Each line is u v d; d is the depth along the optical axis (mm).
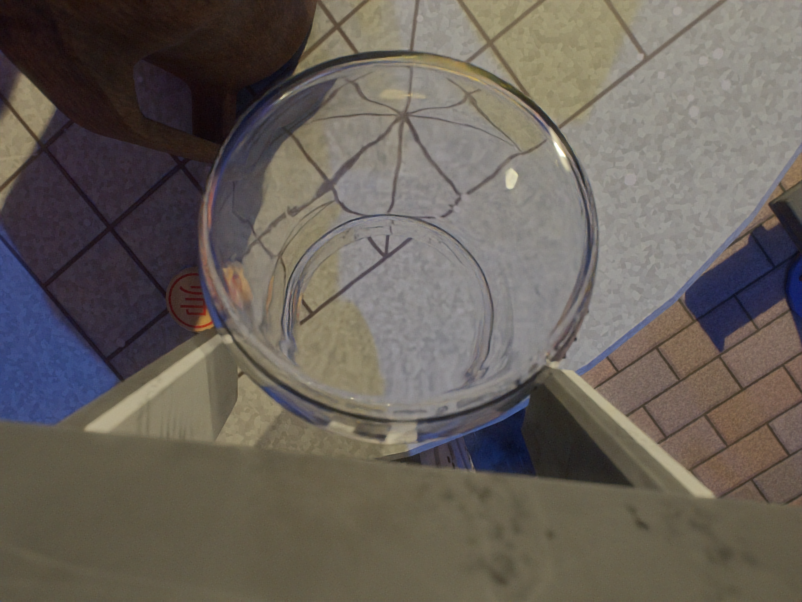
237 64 204
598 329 247
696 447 987
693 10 221
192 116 232
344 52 234
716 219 235
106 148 249
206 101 228
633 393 978
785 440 972
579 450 78
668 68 225
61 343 269
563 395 89
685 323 949
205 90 226
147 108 245
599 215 238
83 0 118
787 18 219
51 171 253
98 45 135
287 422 267
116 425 57
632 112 230
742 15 220
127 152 249
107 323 265
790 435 970
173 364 78
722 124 228
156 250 256
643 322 248
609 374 975
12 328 269
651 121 230
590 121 231
